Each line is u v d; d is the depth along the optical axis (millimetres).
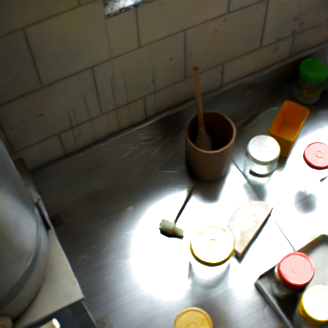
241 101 1296
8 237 653
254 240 1115
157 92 1125
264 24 1118
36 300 805
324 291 940
